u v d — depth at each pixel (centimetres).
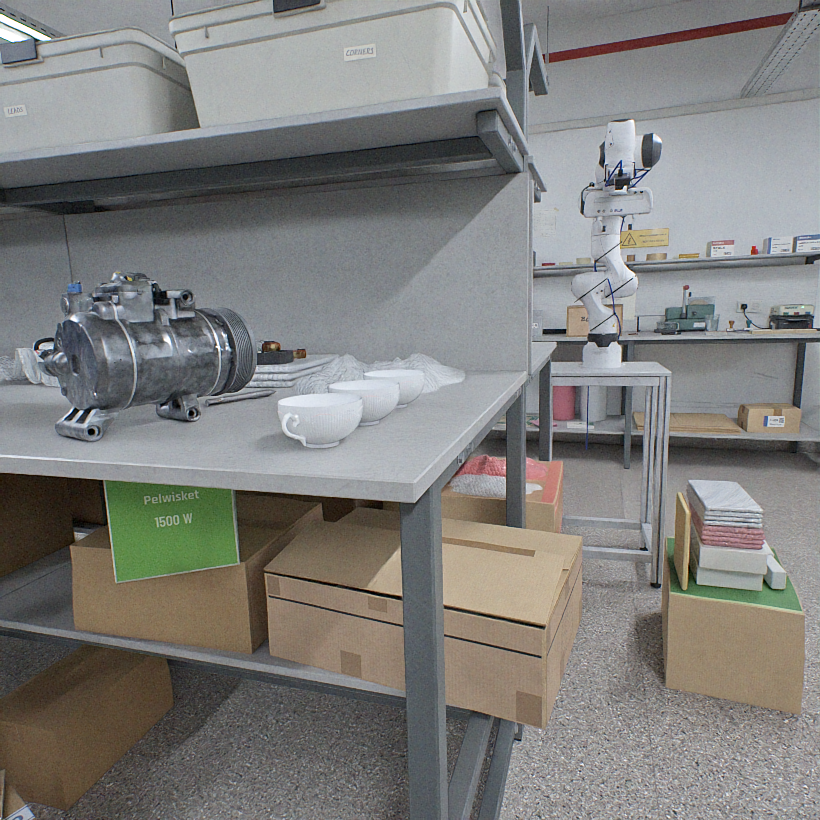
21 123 126.4
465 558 116.8
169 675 174.0
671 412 457.4
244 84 109.8
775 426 386.7
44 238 173.8
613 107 433.3
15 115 126.1
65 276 174.0
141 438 76.8
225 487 61.1
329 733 162.7
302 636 120.8
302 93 107.0
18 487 171.7
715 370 443.1
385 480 55.5
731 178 418.8
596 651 196.5
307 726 165.7
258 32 105.9
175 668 194.6
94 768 148.5
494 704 104.3
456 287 139.5
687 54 414.2
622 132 176.9
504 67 395.1
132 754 157.9
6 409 104.2
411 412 89.4
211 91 112.2
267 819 136.5
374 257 144.3
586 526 276.7
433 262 140.1
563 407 446.8
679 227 433.8
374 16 99.4
